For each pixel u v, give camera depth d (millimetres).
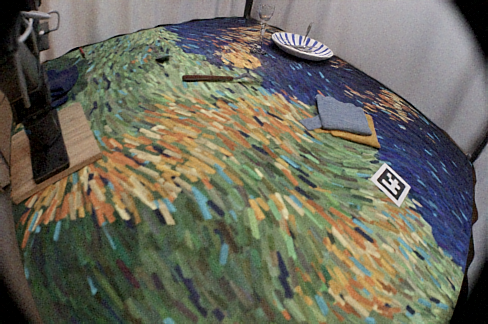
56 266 219
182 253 276
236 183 363
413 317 223
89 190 310
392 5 593
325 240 313
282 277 270
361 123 486
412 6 532
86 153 338
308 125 487
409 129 582
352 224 336
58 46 605
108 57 623
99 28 685
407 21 582
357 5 705
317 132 480
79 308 193
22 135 338
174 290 241
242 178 372
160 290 238
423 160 489
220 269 269
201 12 974
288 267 281
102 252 253
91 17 637
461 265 280
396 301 245
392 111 635
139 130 413
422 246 314
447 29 473
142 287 235
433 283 261
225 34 848
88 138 361
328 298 253
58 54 623
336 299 252
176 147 397
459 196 419
